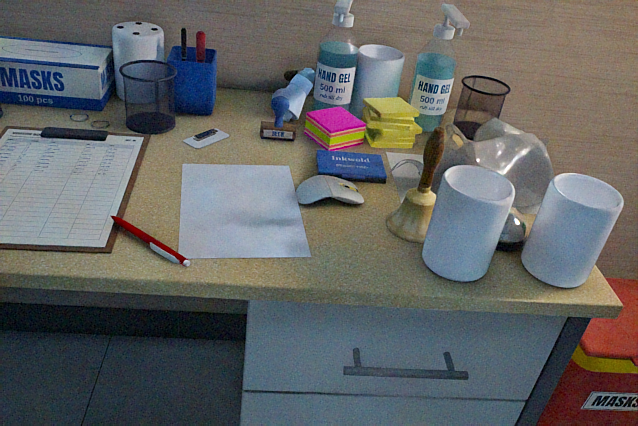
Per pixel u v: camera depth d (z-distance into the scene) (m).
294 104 1.059
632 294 1.394
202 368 1.517
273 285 0.709
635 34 1.171
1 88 1.004
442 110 1.100
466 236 0.711
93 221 0.765
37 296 1.488
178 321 1.561
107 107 1.055
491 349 0.819
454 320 0.783
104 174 0.862
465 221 0.701
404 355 0.817
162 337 1.588
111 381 1.451
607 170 1.353
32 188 0.811
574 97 1.243
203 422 1.385
